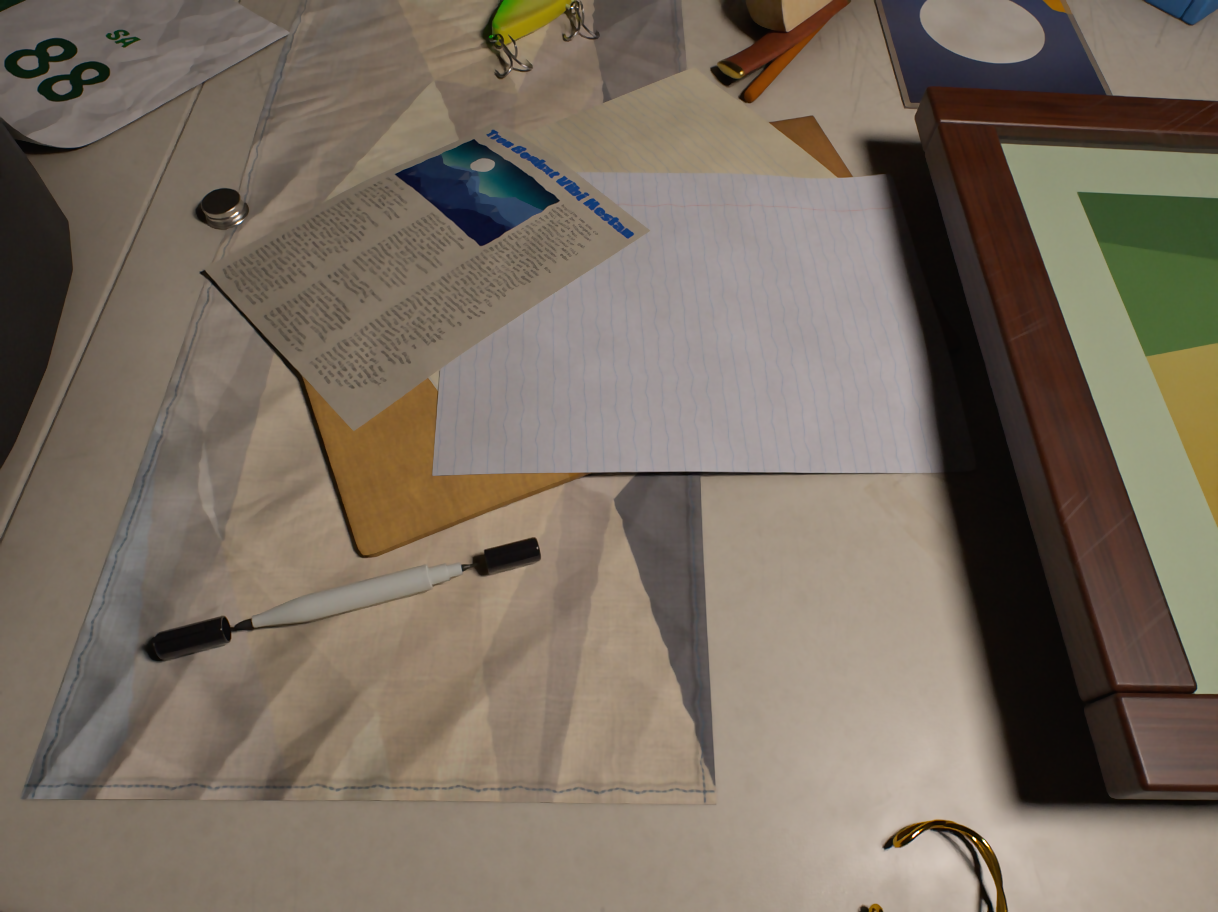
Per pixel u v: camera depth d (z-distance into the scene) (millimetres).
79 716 325
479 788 319
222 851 304
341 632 349
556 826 315
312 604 342
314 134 514
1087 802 330
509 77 555
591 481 394
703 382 418
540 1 578
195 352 421
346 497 377
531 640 352
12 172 392
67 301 434
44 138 494
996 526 395
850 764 333
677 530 383
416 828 312
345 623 351
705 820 319
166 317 433
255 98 530
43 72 529
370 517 372
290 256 452
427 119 527
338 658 343
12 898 292
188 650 333
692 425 405
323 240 458
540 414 402
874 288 463
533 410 403
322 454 394
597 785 323
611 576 369
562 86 553
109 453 388
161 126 511
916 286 464
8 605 347
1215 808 332
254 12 579
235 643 344
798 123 541
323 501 381
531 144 511
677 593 367
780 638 359
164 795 312
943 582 378
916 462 410
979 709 348
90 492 377
